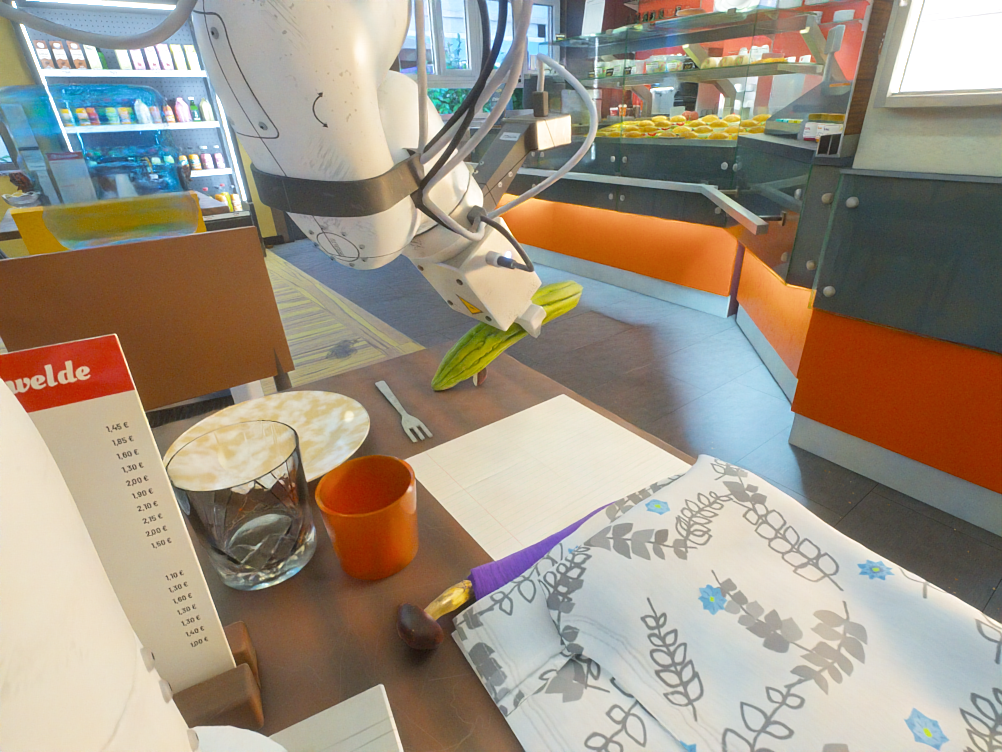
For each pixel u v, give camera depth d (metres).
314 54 0.219
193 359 1.002
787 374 2.068
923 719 0.259
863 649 0.292
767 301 2.264
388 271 3.892
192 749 0.137
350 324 2.933
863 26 1.246
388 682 0.310
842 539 0.354
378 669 0.318
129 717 0.109
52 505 0.094
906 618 0.298
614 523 0.361
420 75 0.283
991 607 1.192
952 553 1.336
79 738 0.095
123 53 3.571
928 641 0.287
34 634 0.087
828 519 1.458
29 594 0.086
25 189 2.101
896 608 0.304
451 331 2.792
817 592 0.328
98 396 0.244
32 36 3.387
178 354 0.985
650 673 0.299
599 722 0.280
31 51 3.135
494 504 0.447
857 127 1.362
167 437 0.558
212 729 0.199
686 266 2.909
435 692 0.304
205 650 0.287
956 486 1.428
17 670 0.084
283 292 3.508
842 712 0.260
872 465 1.589
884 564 0.331
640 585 0.324
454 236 0.367
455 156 0.294
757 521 0.366
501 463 0.498
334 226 0.295
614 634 0.310
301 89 0.226
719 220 2.539
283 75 0.220
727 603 0.322
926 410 1.419
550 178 0.357
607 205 3.070
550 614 0.320
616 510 0.392
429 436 0.538
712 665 0.296
